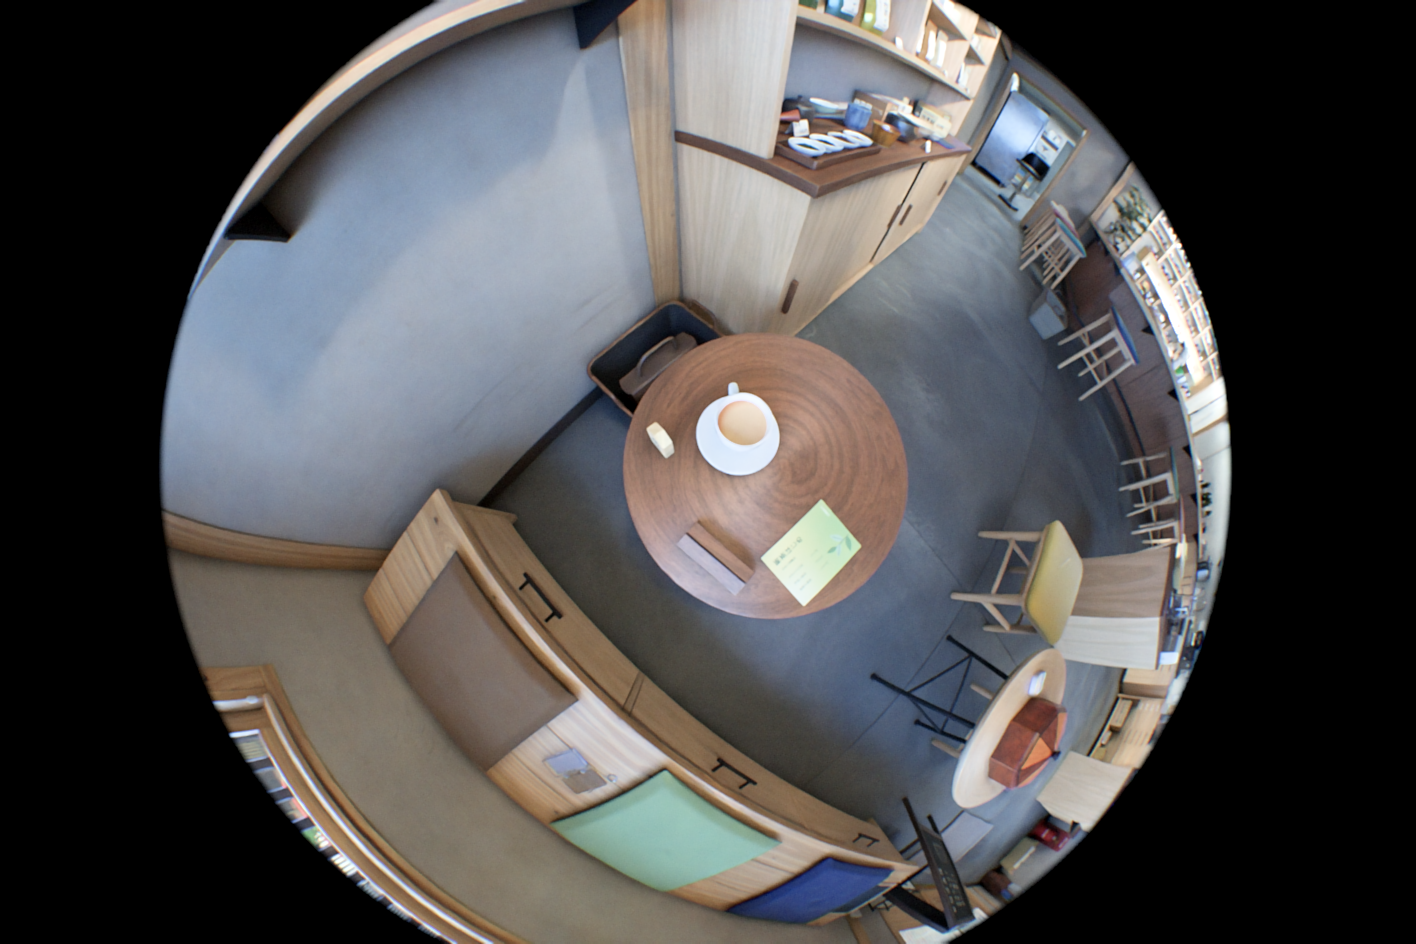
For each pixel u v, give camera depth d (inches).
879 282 49.48
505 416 30.99
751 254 24.91
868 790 29.55
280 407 8.44
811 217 18.92
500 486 38.89
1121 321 22.34
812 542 18.02
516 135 10.36
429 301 15.36
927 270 51.42
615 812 16.04
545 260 20.73
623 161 17.33
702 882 14.38
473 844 8.91
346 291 9.37
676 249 30.54
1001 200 72.80
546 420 37.68
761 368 20.53
